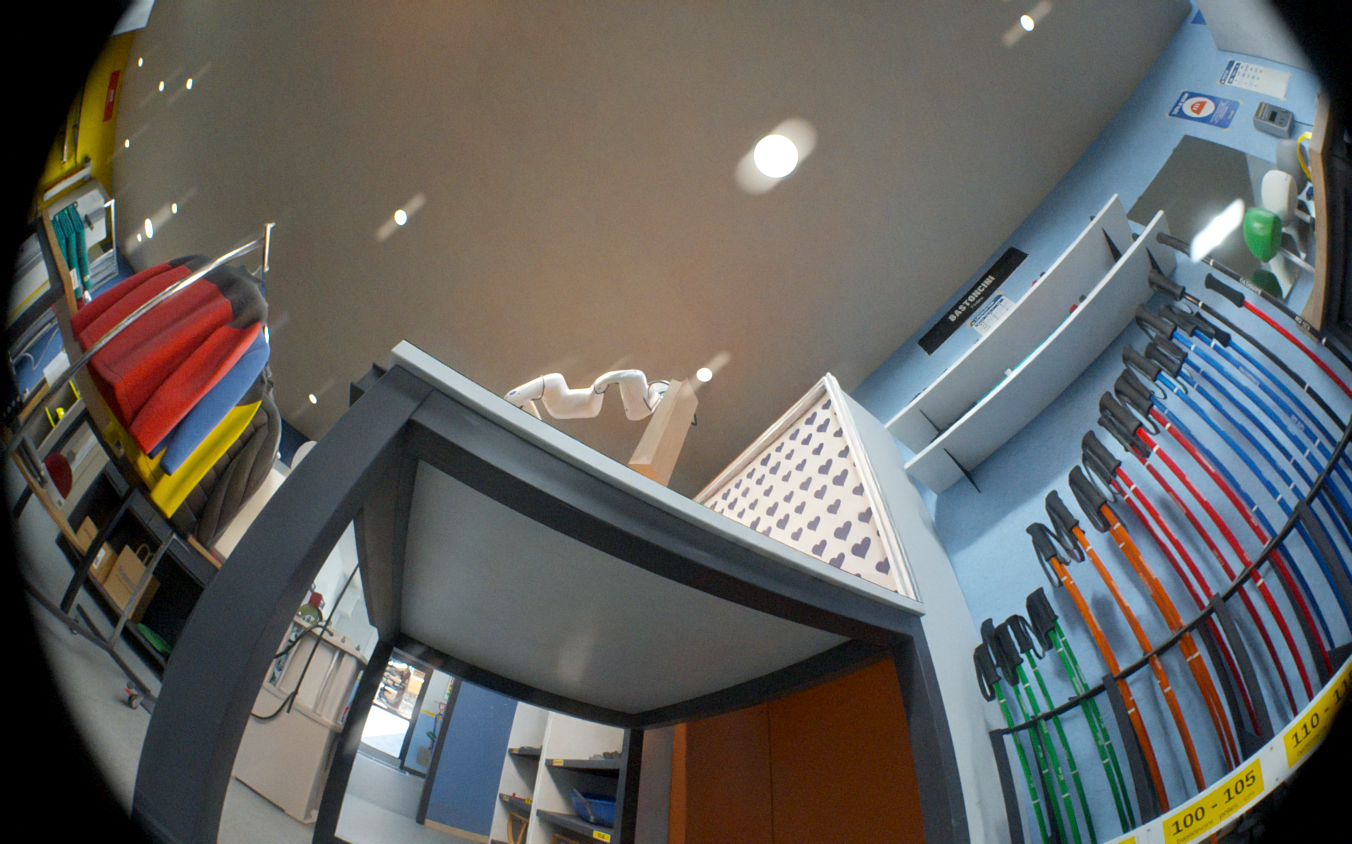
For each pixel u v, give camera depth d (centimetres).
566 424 229.9
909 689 50.1
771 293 180.7
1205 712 24.1
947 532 122.2
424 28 100.3
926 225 156.0
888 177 145.3
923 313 182.0
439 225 159.2
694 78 125.9
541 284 179.4
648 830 85.5
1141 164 86.9
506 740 213.6
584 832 98.5
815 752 72.4
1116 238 89.3
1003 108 117.6
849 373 204.6
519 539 48.3
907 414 138.7
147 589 69.2
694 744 103.4
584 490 38.2
